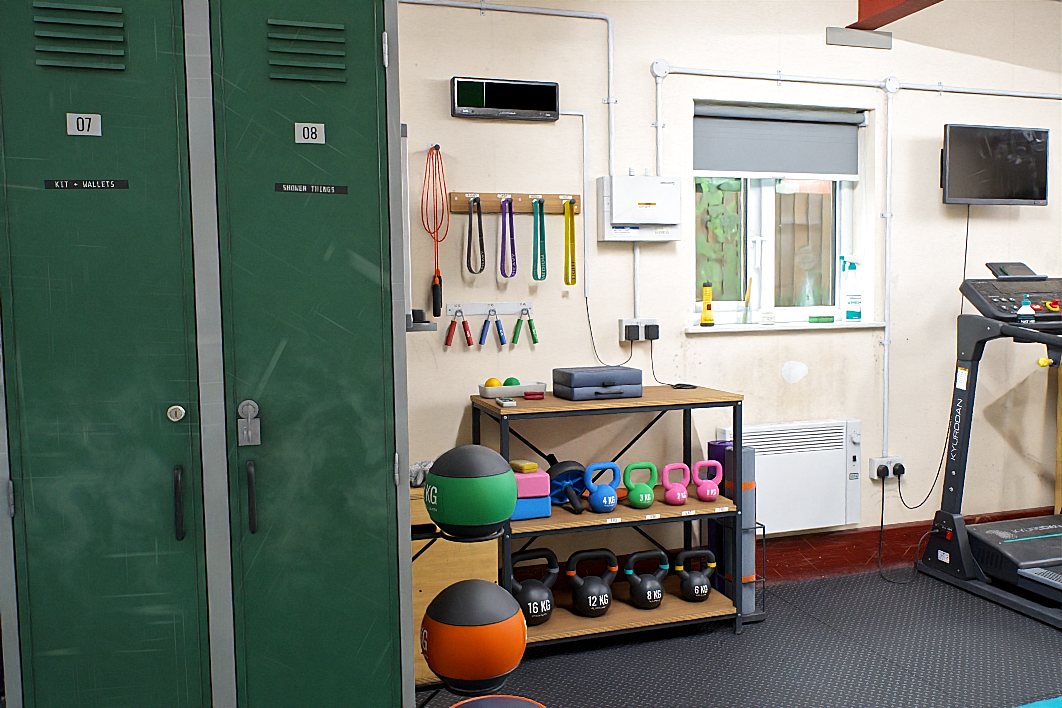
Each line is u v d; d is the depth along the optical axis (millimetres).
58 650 1296
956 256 3871
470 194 3173
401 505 1438
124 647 1323
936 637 3082
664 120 3406
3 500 1262
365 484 1418
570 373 2979
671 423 3497
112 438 1300
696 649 3011
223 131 1320
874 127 3707
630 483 3062
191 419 1332
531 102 3193
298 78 1345
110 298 1288
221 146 1321
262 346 1357
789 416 3661
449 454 1762
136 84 1281
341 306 1389
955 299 3884
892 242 3764
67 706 1304
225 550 1359
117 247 1286
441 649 1723
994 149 3736
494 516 1724
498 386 3090
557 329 3326
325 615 1412
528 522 2910
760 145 3625
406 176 1428
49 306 1264
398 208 1407
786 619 3270
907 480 3866
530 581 3004
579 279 3340
